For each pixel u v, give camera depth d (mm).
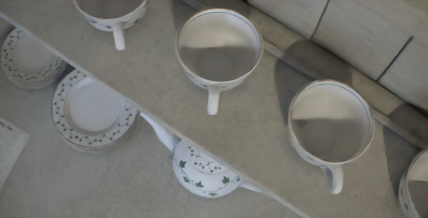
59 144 887
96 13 544
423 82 492
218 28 525
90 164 878
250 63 515
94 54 538
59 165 873
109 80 529
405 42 459
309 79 543
